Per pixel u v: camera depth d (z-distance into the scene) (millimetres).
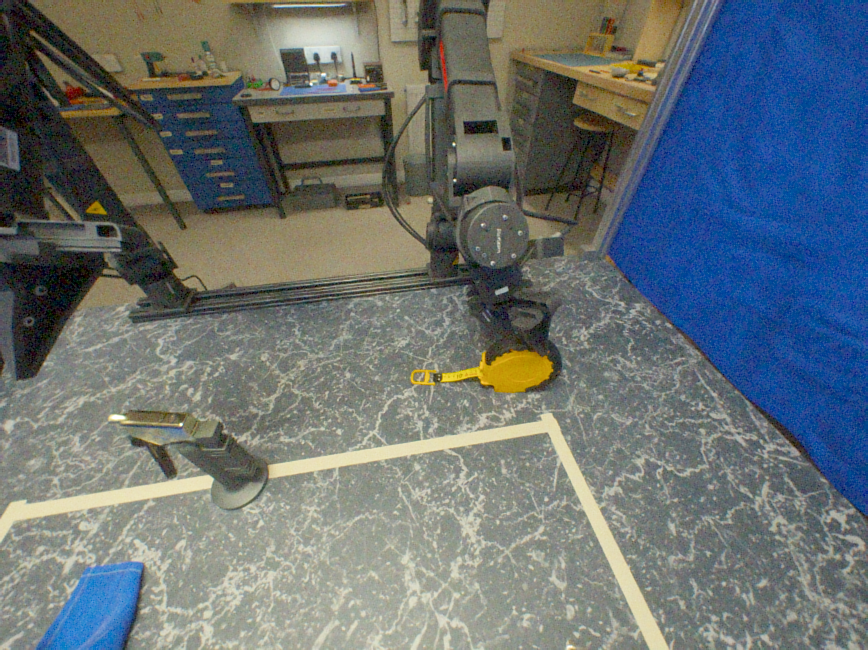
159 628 323
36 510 400
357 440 459
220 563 360
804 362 426
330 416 486
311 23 2176
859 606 328
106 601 334
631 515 388
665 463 431
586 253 750
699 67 512
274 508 399
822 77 374
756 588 339
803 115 394
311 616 328
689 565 354
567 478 419
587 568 353
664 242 607
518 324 379
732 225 489
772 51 415
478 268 387
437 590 341
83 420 486
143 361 565
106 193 438
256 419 484
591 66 1883
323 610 331
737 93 461
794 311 428
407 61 2415
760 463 429
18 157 182
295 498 406
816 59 377
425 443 454
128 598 329
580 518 387
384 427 472
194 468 434
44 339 206
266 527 384
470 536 375
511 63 2546
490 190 323
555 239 408
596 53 2228
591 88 1754
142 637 319
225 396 513
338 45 2280
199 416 489
